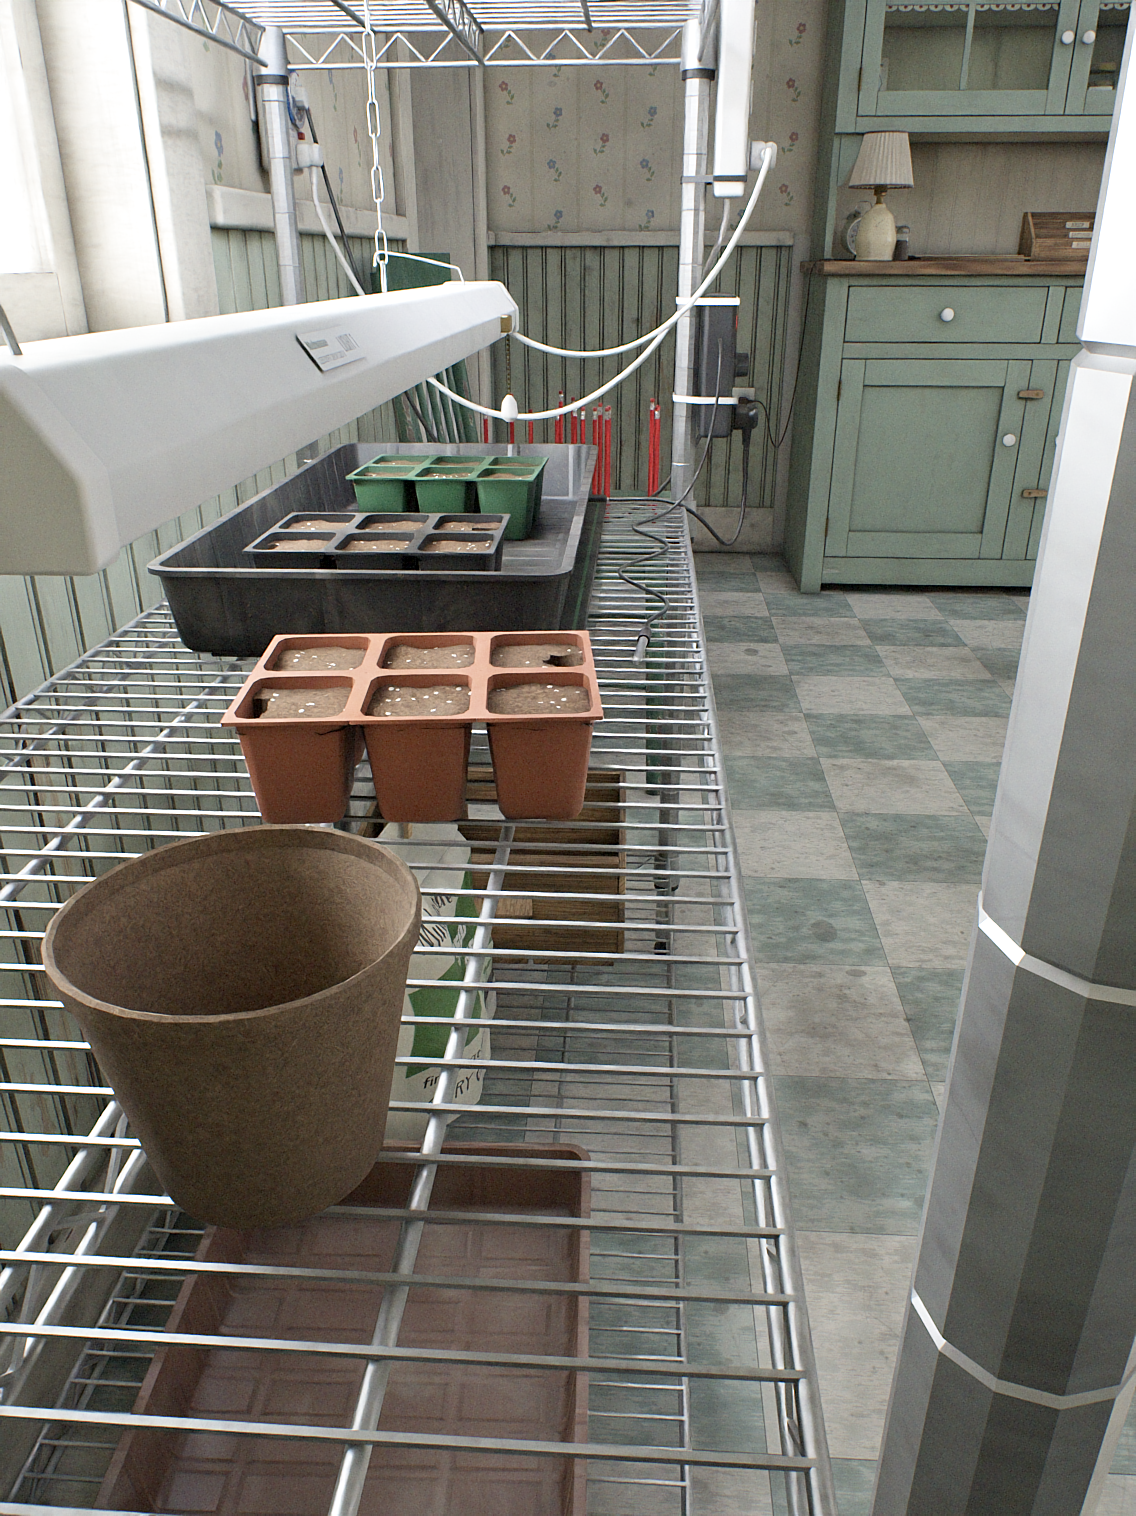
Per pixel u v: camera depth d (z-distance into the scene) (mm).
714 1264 1053
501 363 3398
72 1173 337
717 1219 1103
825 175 2954
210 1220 312
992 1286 114
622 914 1205
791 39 3010
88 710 678
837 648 2709
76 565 249
